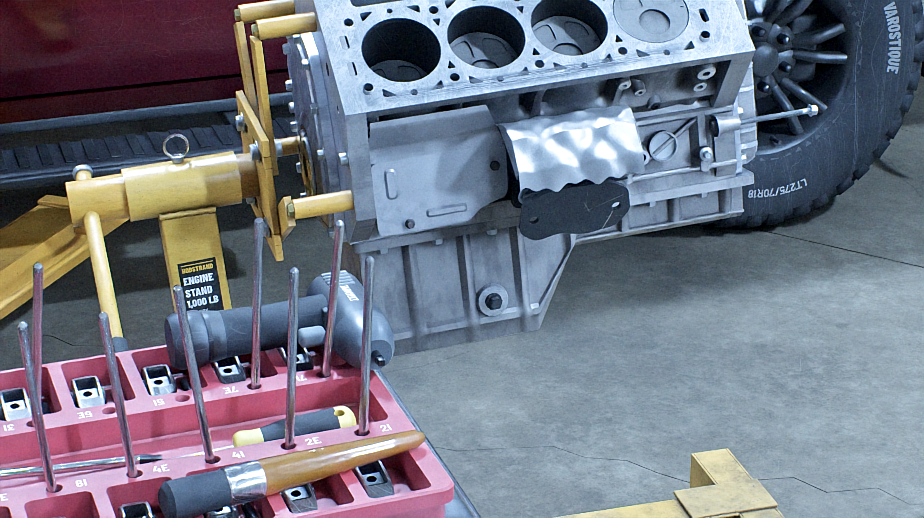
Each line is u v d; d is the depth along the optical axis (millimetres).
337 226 1508
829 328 3817
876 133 4274
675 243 4243
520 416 3464
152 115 3767
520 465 3292
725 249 4209
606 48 2297
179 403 1529
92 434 1506
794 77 4285
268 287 4020
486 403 3513
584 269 4105
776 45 4202
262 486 1372
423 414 3473
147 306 3930
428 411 3484
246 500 1371
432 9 2310
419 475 1433
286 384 1561
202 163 2385
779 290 3996
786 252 4191
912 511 3141
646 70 2294
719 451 2995
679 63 2300
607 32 2311
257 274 1527
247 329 1581
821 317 3867
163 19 3625
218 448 1487
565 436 3391
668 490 3209
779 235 4286
